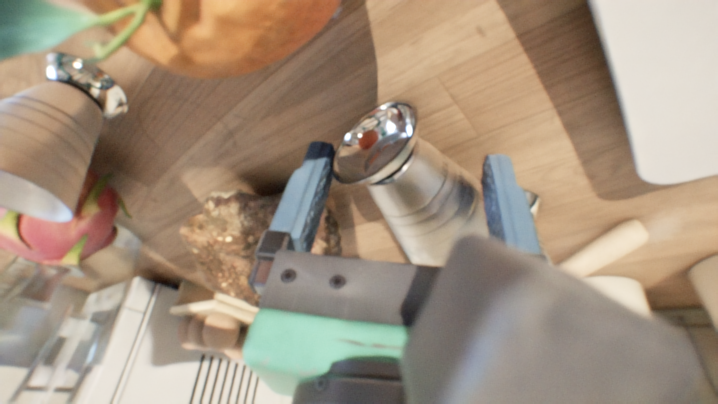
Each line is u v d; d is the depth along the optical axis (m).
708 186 0.164
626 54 0.093
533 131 0.151
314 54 0.132
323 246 0.218
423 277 0.093
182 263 0.403
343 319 0.085
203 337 0.362
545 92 0.132
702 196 0.171
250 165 0.204
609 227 0.213
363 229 0.258
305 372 0.076
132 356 0.411
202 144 0.191
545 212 0.208
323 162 0.142
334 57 0.132
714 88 0.098
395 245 0.275
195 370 0.471
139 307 0.436
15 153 0.112
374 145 0.155
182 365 0.459
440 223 0.145
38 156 0.118
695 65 0.093
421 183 0.137
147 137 0.191
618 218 0.202
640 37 0.088
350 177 0.145
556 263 0.271
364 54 0.130
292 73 0.142
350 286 0.092
